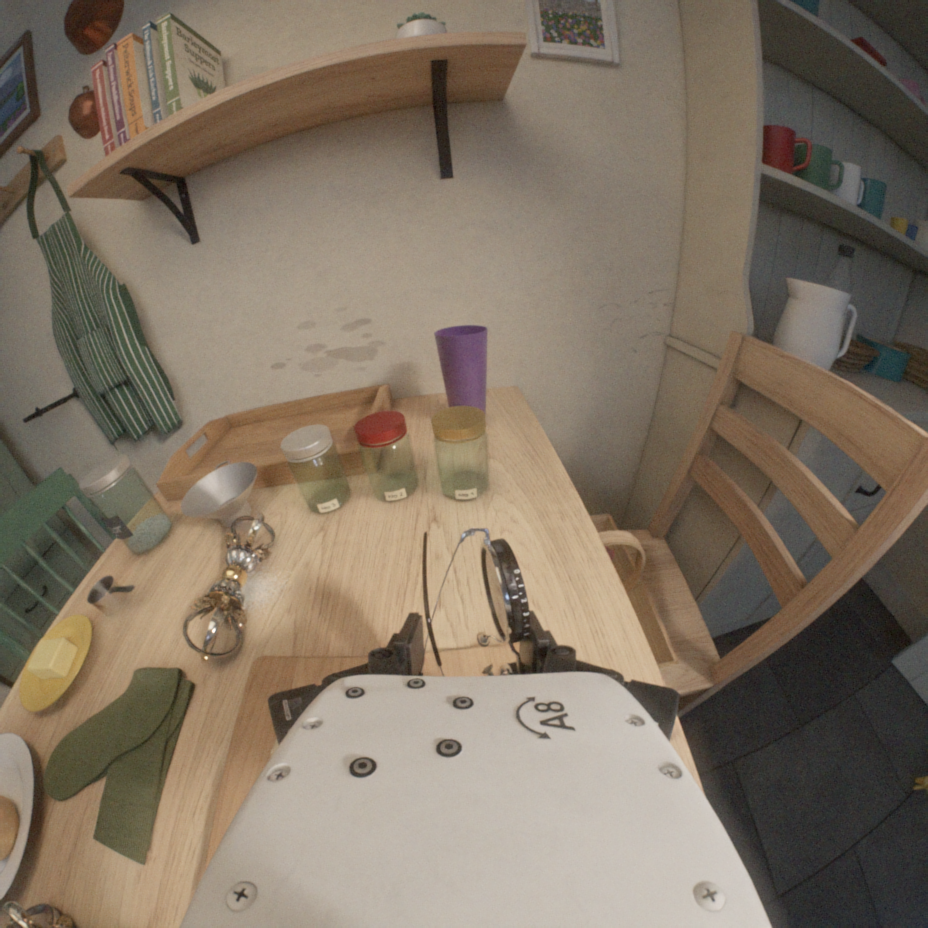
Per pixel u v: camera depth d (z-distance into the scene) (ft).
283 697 0.312
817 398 0.955
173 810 0.452
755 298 1.878
